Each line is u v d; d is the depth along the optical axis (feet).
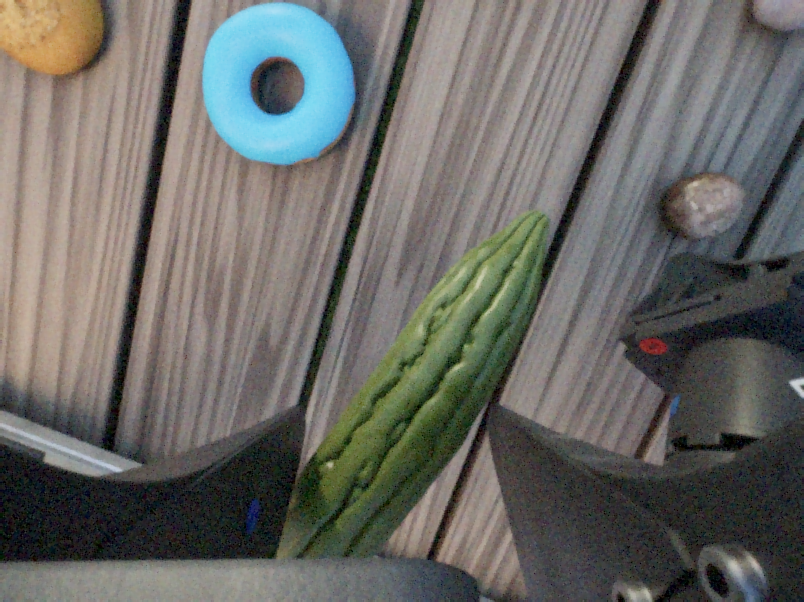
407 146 1.017
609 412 1.189
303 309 1.111
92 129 0.999
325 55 0.863
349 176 1.032
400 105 0.995
